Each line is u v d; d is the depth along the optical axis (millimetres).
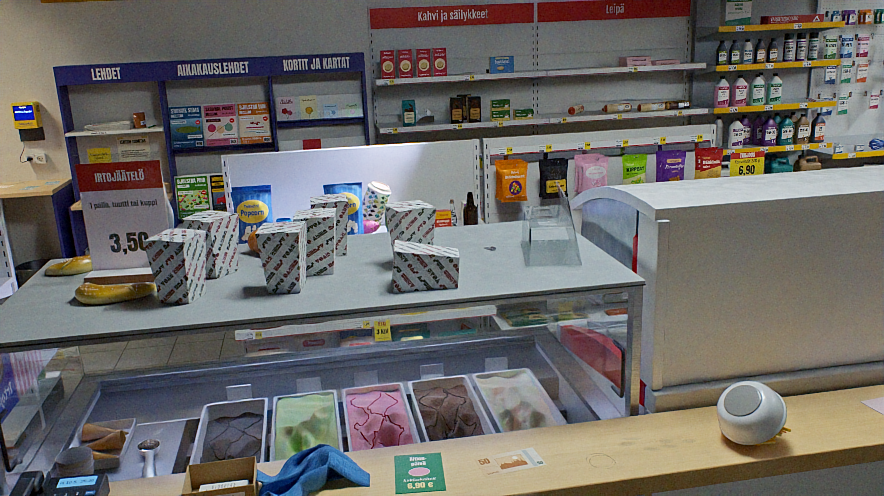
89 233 1951
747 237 1842
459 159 3842
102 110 5219
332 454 1642
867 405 1863
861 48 5936
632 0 5619
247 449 2020
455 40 5490
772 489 1722
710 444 1726
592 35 5653
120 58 5168
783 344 1941
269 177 3703
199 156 5410
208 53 5255
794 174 2082
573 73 5418
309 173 3731
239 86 5332
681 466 1646
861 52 5945
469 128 5332
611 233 2090
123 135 5285
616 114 5490
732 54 5561
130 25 5125
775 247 1862
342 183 3558
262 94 5373
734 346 1917
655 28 5721
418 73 5251
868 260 1918
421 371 2331
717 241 1831
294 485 1545
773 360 1948
